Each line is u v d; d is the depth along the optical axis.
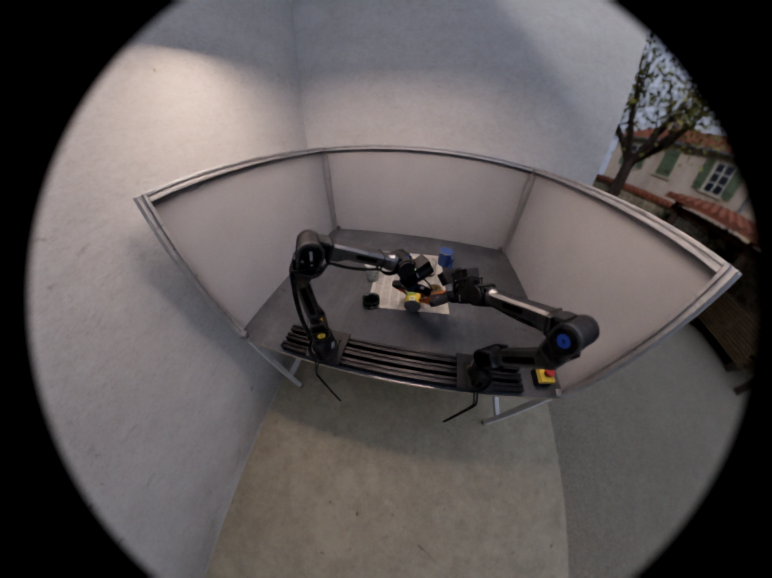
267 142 0.734
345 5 0.413
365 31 0.528
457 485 0.809
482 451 0.944
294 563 0.453
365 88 0.776
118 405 0.246
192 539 0.312
